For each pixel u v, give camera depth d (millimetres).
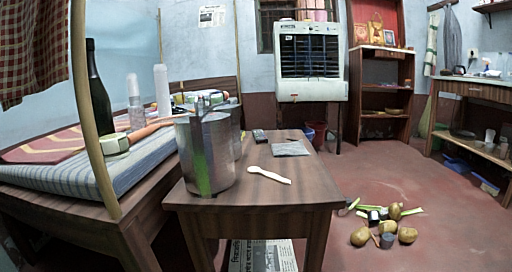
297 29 1426
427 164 1349
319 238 436
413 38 1747
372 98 2013
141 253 348
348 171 1395
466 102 1285
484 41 945
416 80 1896
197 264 491
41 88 278
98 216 310
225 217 442
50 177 339
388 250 661
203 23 1875
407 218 817
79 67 227
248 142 800
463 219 686
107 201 294
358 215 910
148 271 357
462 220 682
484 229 567
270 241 776
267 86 2055
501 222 547
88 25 960
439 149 1612
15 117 546
